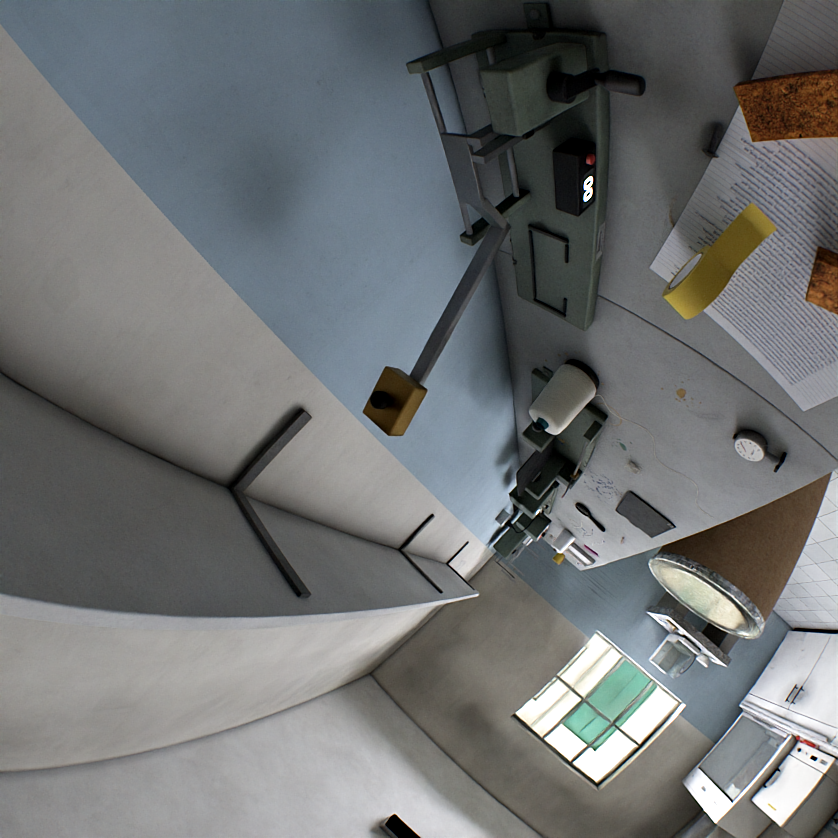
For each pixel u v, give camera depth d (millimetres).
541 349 788
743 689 1885
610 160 311
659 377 538
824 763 654
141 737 816
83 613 162
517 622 2901
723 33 107
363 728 2201
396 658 3060
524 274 576
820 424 294
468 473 1293
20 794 330
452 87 363
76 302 250
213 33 174
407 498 1052
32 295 211
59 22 80
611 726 2269
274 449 555
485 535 2293
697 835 1110
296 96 270
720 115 174
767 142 157
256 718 1572
